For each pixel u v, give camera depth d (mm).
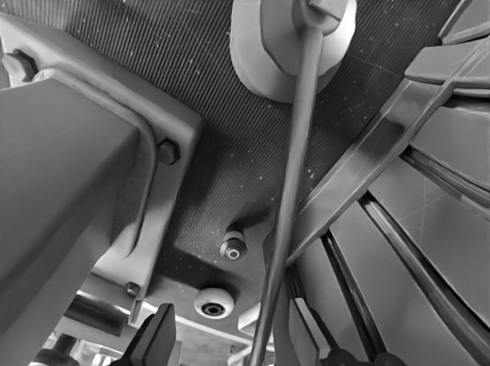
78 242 114
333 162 216
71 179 82
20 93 89
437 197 106
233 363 2204
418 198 118
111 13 136
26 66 106
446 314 89
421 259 117
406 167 135
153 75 164
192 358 2598
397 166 143
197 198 234
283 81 98
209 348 2385
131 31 145
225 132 195
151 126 140
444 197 102
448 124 114
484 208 92
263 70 97
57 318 111
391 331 99
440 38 147
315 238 190
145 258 214
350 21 72
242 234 247
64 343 194
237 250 221
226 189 229
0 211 58
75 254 114
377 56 160
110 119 120
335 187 200
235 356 2157
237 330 422
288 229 60
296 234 224
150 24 144
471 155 96
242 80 165
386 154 148
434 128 123
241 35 91
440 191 105
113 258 202
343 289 156
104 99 121
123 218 173
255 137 199
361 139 192
